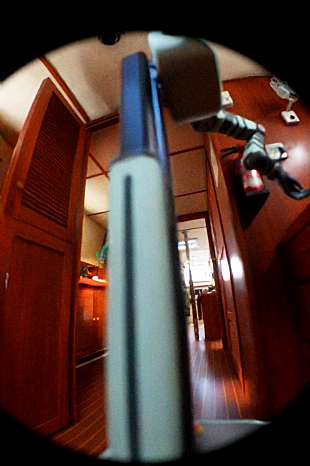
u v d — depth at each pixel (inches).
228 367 61.56
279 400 23.17
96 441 26.00
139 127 15.12
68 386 32.89
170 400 8.96
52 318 32.91
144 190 12.52
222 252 64.25
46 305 32.13
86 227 112.82
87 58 37.41
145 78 17.69
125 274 11.20
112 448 8.68
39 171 34.54
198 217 113.54
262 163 24.25
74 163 45.82
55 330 33.05
